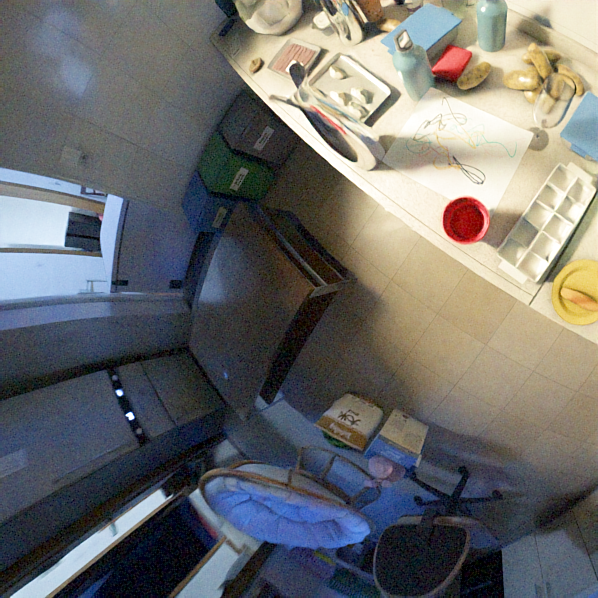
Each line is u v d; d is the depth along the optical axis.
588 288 0.501
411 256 1.310
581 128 0.539
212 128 1.023
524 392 1.124
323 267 1.129
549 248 0.526
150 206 0.672
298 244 1.153
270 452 0.809
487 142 0.586
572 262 0.504
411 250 1.318
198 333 0.715
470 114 0.604
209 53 0.789
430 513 0.541
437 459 0.981
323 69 0.627
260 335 0.772
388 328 1.208
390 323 1.216
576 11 0.531
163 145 0.703
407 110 0.607
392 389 1.113
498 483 0.922
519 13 0.630
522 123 0.600
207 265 1.225
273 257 0.869
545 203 0.550
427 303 1.249
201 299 0.778
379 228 1.344
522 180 0.566
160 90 0.573
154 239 0.795
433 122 0.599
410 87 0.547
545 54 0.578
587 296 0.484
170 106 0.676
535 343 1.199
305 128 0.596
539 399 1.111
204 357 0.676
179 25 0.520
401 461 0.744
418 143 0.585
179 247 1.059
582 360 1.169
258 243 0.880
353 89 0.593
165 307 0.823
